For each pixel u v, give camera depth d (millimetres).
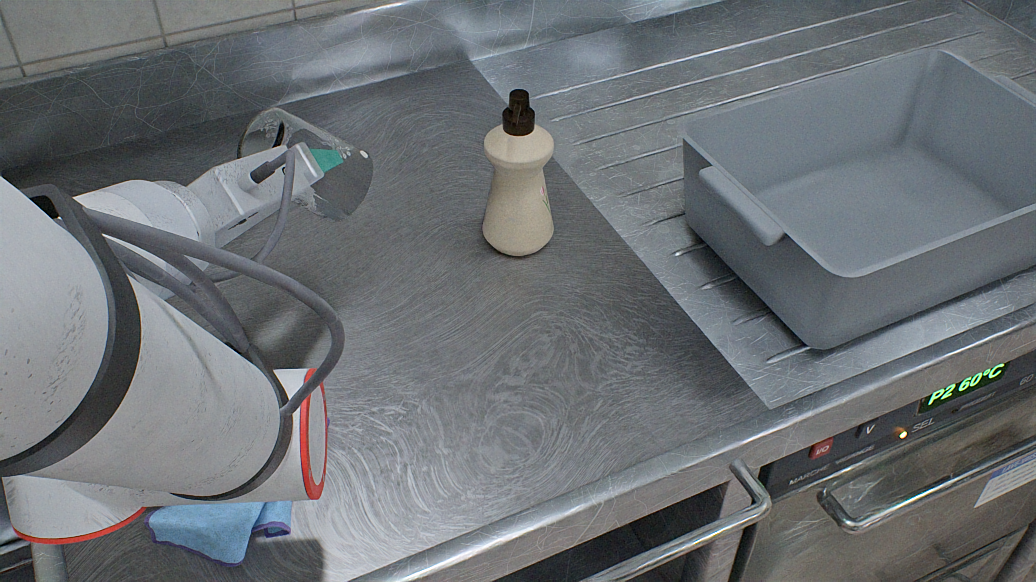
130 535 766
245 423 447
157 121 1154
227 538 737
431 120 1189
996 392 1107
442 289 972
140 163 1121
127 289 296
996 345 928
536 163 928
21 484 556
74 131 1118
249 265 361
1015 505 1407
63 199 290
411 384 881
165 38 1112
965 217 1056
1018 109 1016
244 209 641
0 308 227
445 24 1243
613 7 1343
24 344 236
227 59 1144
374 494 795
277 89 1197
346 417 853
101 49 1088
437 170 1115
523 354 909
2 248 229
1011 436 1219
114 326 281
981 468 1115
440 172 1112
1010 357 960
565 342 921
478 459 822
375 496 794
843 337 898
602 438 839
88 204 570
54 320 247
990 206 1066
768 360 909
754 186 1068
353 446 831
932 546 1358
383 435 839
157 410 334
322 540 764
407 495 795
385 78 1255
